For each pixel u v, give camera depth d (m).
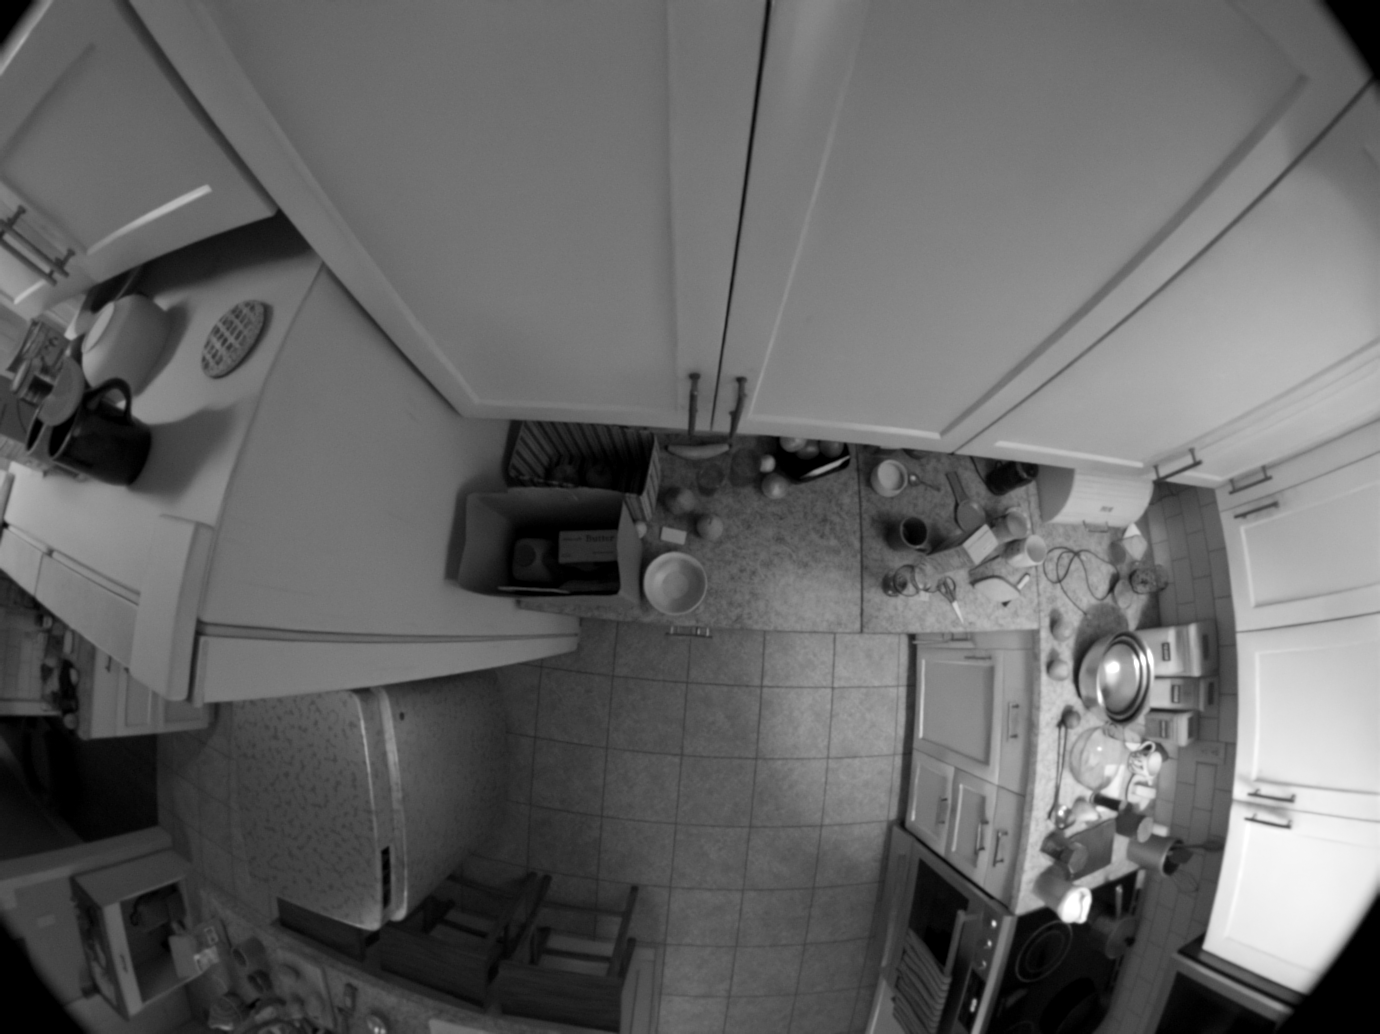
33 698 0.777
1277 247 0.178
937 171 0.261
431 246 0.372
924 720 1.619
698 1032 1.277
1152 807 0.827
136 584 0.269
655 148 0.279
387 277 0.410
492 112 0.245
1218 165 0.155
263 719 0.902
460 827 1.218
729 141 0.262
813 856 1.601
